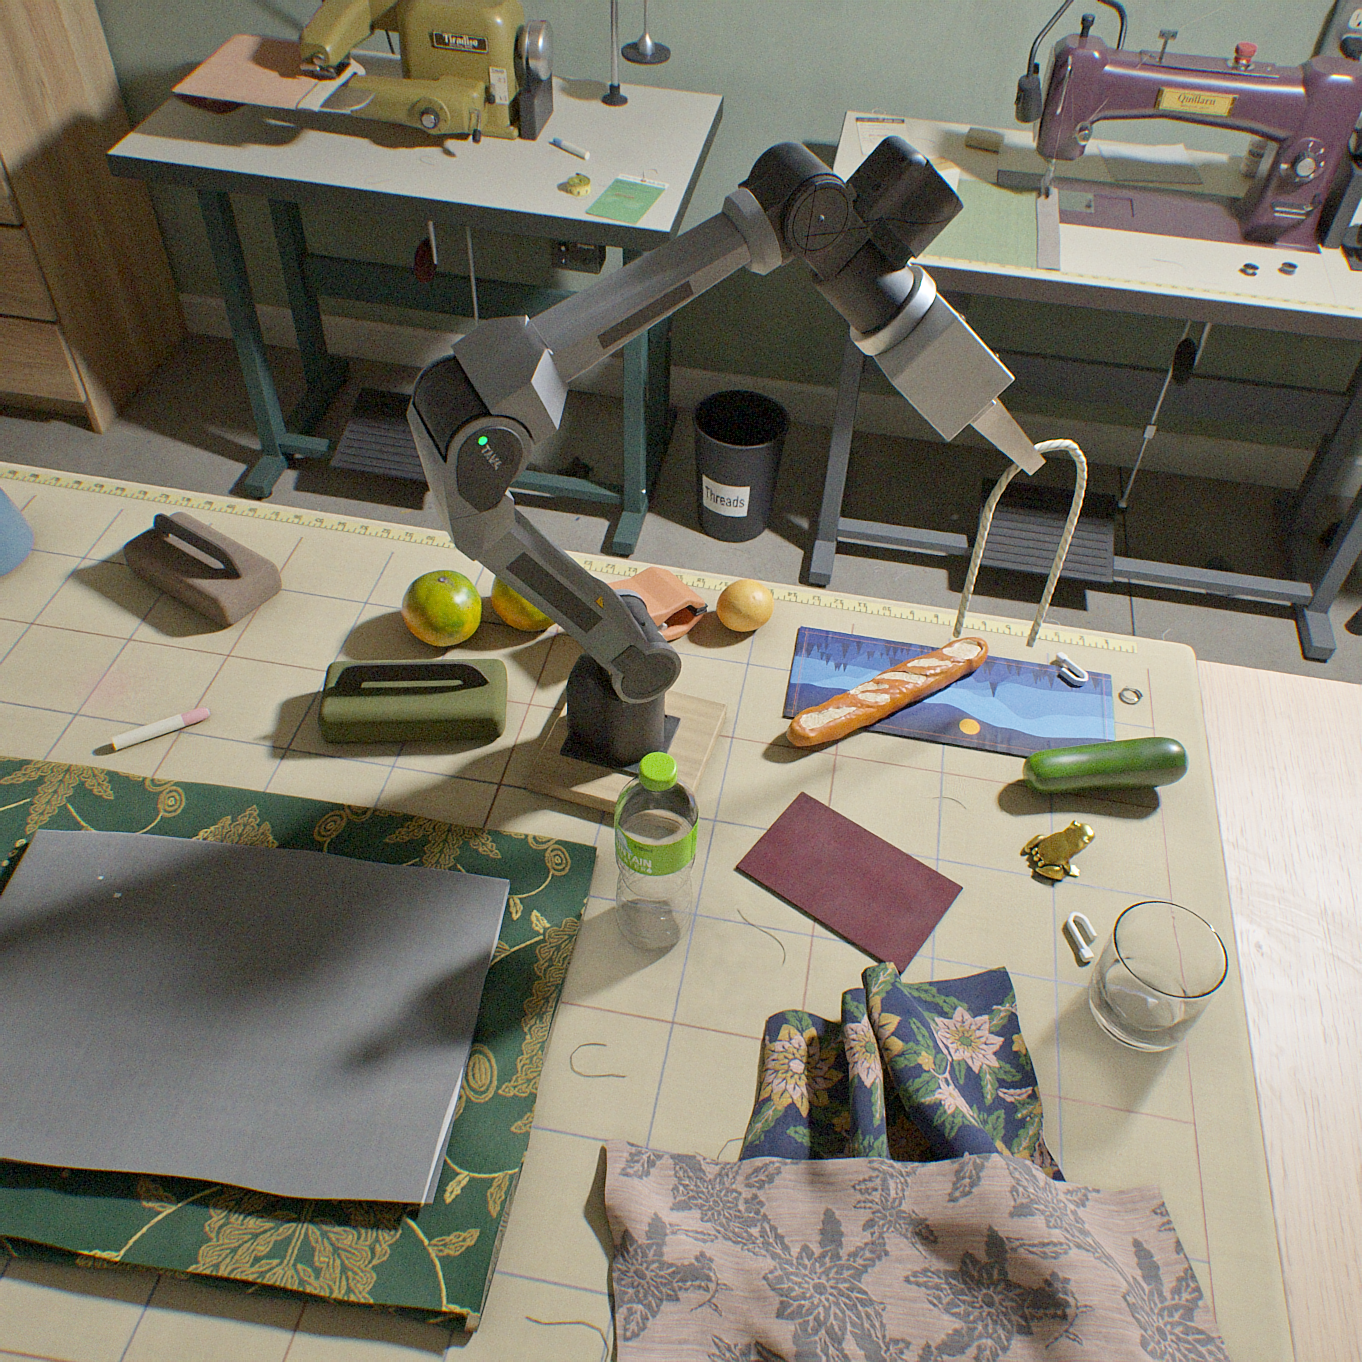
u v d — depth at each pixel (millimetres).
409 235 2960
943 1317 855
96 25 2706
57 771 1133
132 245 2945
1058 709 1261
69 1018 959
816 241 867
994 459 3041
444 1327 852
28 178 2564
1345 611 2720
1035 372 2670
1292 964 1099
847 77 2547
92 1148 893
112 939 1005
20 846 1078
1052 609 2683
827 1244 878
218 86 2203
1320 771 1252
